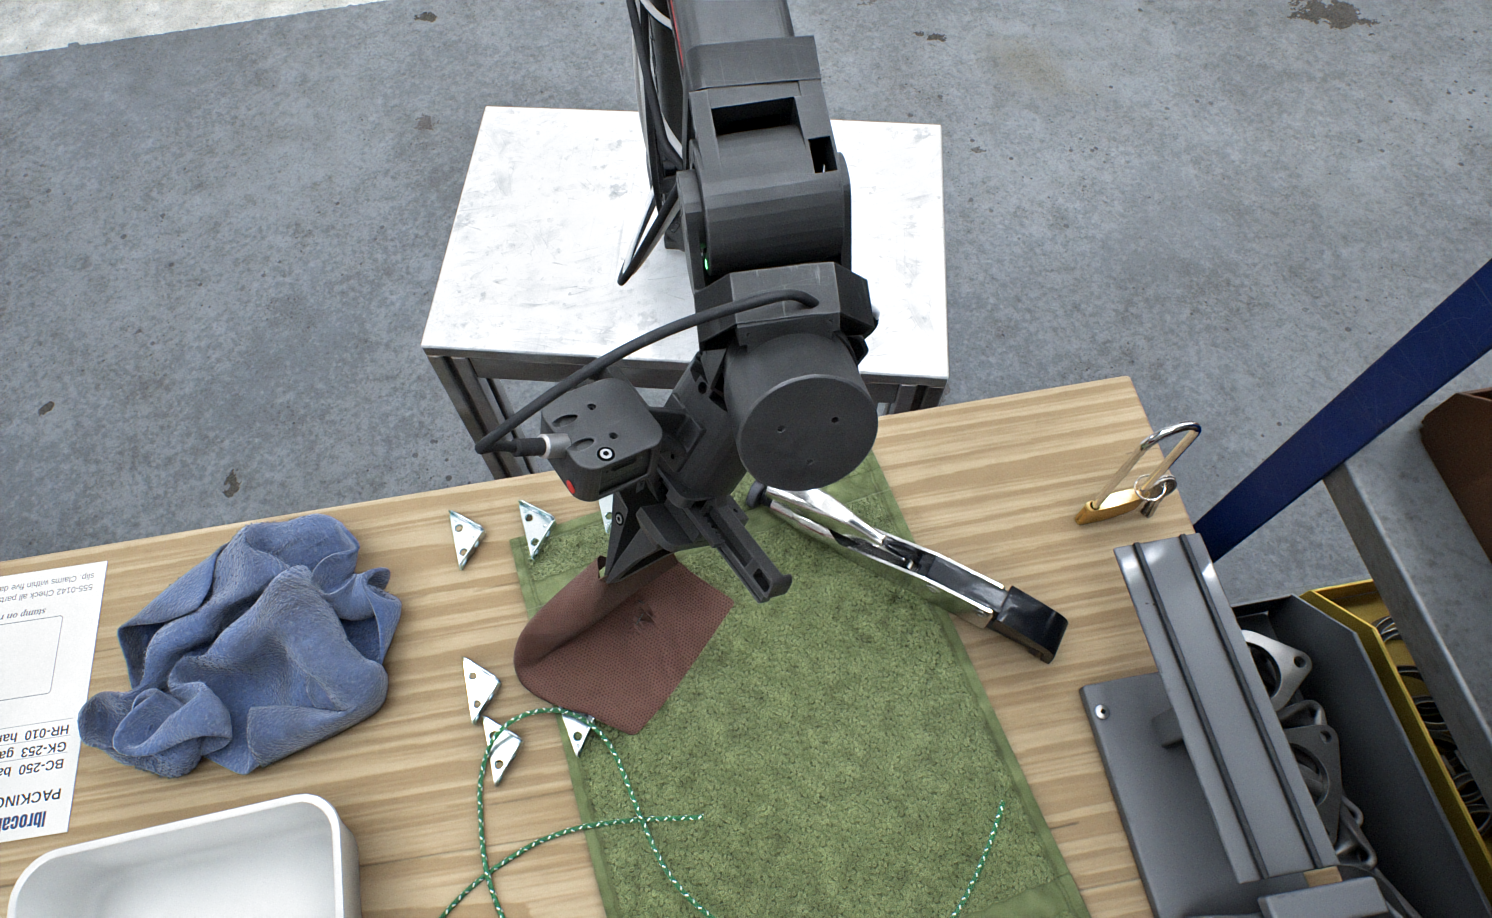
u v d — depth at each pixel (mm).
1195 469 1707
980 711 645
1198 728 554
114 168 2131
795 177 392
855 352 458
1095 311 1867
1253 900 580
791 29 418
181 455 1791
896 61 2196
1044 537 704
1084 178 2020
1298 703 916
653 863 609
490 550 714
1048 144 2067
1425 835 819
